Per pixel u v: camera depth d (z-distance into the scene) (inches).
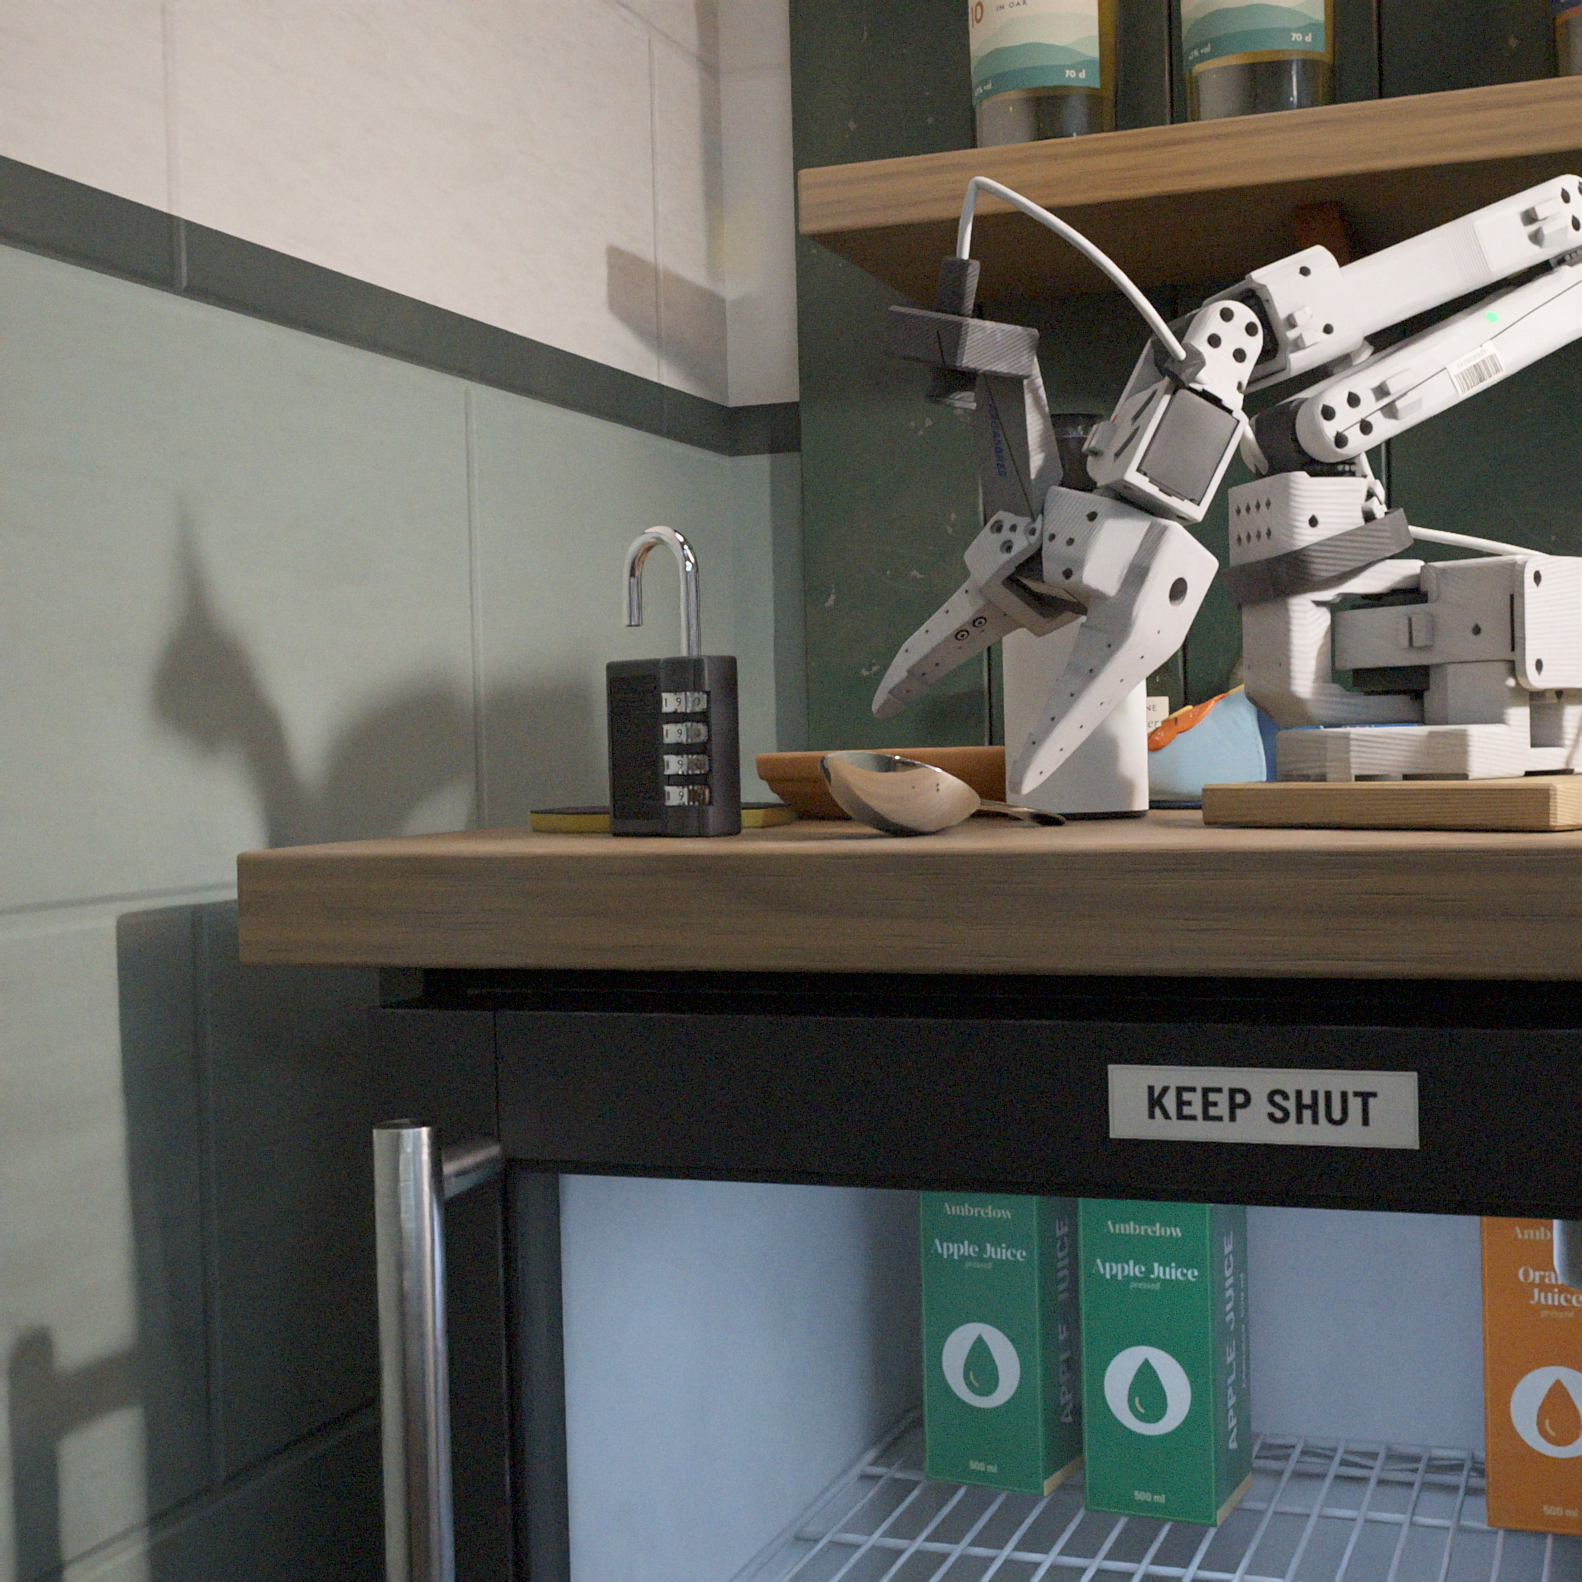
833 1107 28.18
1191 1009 27.88
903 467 51.31
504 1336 29.93
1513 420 46.68
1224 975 26.27
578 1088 29.41
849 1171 28.13
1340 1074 25.96
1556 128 38.37
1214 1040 26.49
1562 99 38.33
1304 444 29.81
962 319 27.64
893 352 28.45
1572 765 29.45
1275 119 40.00
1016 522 29.95
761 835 31.63
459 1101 30.02
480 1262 29.98
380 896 30.12
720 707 31.49
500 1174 29.69
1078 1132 27.09
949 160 42.11
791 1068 28.36
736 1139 28.65
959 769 35.95
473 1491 30.12
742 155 53.20
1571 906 24.87
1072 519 29.38
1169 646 29.32
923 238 43.76
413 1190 27.66
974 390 28.63
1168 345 28.31
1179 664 49.26
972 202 28.26
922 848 27.49
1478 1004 27.86
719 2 53.29
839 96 51.58
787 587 53.13
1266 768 36.70
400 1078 30.32
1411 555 47.47
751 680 53.52
